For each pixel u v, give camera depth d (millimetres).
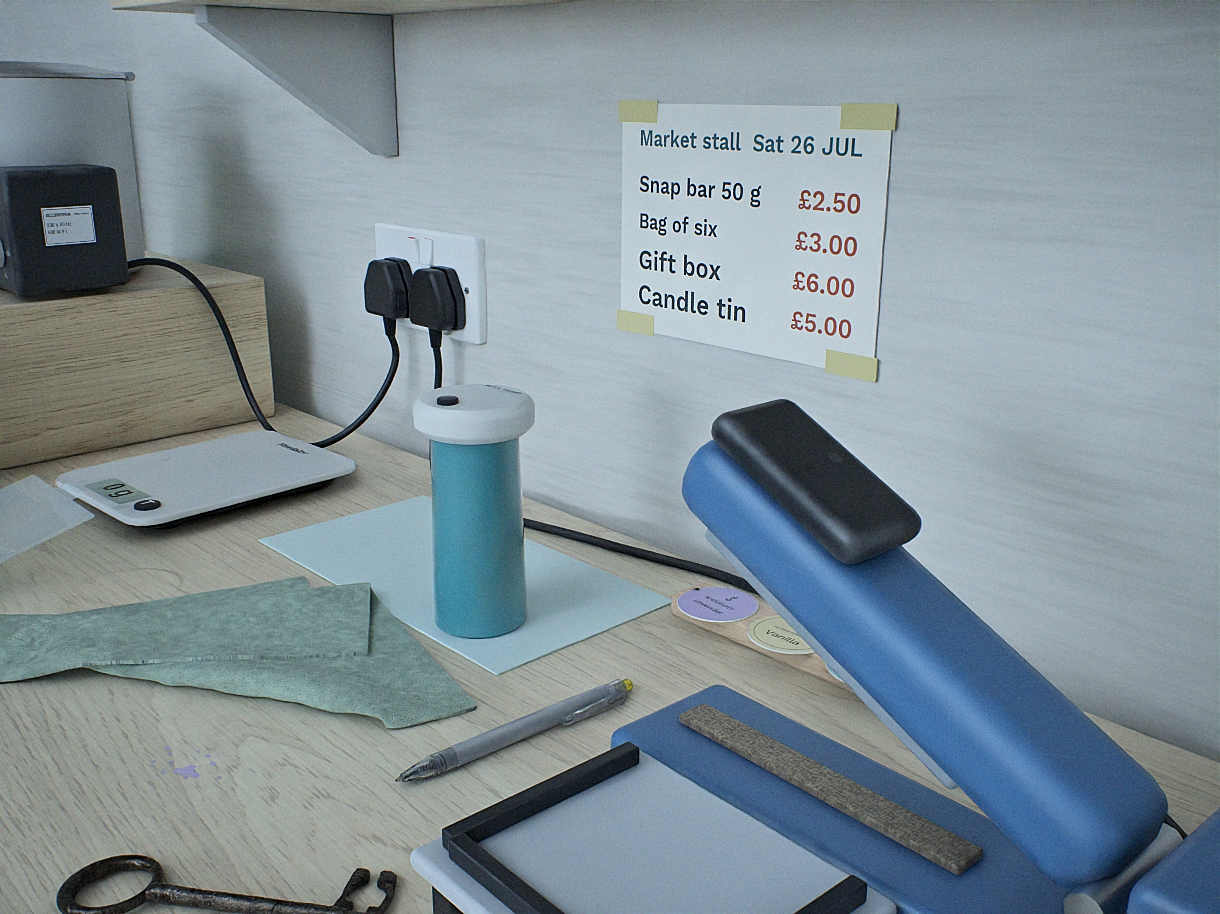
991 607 653
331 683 599
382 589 739
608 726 584
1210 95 518
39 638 644
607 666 645
